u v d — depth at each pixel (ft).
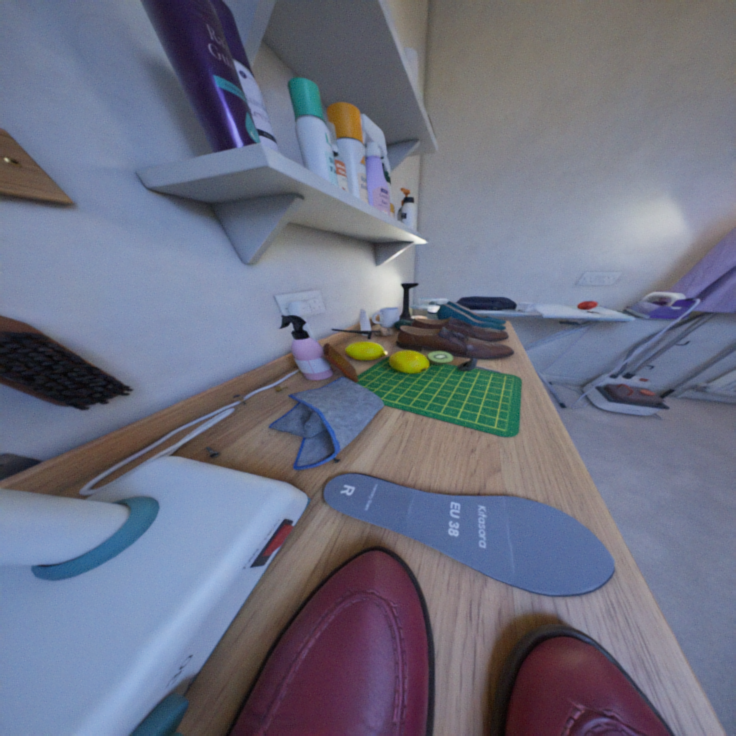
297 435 0.901
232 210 0.932
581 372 4.815
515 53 2.158
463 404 1.120
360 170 1.279
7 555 0.307
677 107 2.141
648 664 0.386
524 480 0.723
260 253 1.089
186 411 0.988
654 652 0.398
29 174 0.544
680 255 2.942
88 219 0.670
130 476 0.557
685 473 2.882
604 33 1.967
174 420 0.953
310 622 0.389
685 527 2.288
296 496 0.549
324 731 0.284
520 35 2.081
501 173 2.816
